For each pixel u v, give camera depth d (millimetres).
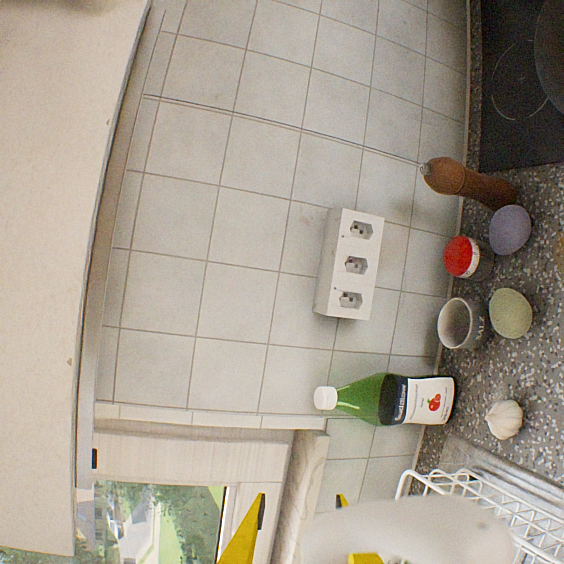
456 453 678
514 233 585
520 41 621
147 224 592
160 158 591
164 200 597
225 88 612
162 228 599
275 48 631
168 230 602
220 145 617
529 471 535
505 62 658
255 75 625
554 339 546
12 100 220
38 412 238
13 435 233
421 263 740
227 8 601
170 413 624
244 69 618
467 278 688
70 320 243
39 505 239
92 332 294
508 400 580
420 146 726
